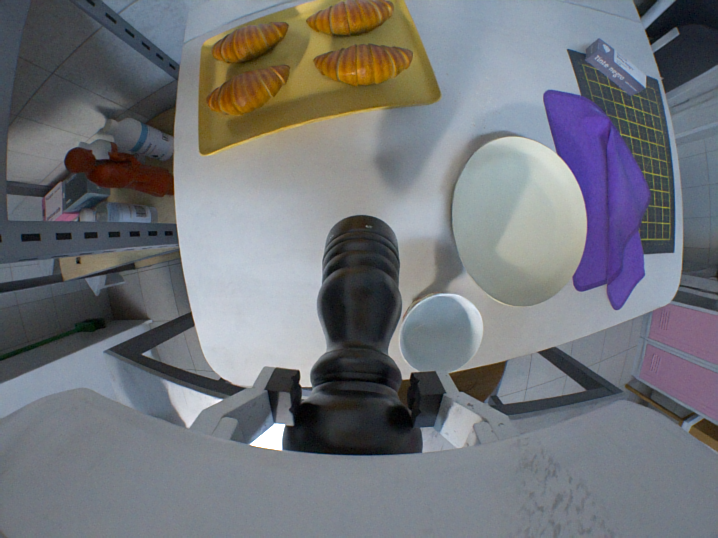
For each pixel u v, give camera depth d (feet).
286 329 0.851
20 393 1.164
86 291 3.260
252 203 0.802
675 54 0.529
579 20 0.529
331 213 0.783
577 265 0.657
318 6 0.635
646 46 0.480
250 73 0.618
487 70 0.652
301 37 0.689
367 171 0.755
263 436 1.151
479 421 0.200
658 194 0.601
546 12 0.551
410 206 0.758
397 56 0.583
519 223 0.708
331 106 0.727
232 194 0.804
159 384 1.191
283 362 0.871
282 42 0.698
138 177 1.098
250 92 0.629
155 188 1.298
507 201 0.703
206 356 0.906
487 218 0.719
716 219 1.690
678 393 1.847
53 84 0.668
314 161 0.765
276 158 0.774
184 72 0.748
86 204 1.549
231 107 0.658
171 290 3.581
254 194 0.797
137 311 3.749
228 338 0.881
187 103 0.769
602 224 0.669
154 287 3.619
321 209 0.784
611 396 0.967
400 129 0.725
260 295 0.843
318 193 0.778
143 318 3.750
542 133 0.666
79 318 3.008
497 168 0.683
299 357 0.861
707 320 1.530
